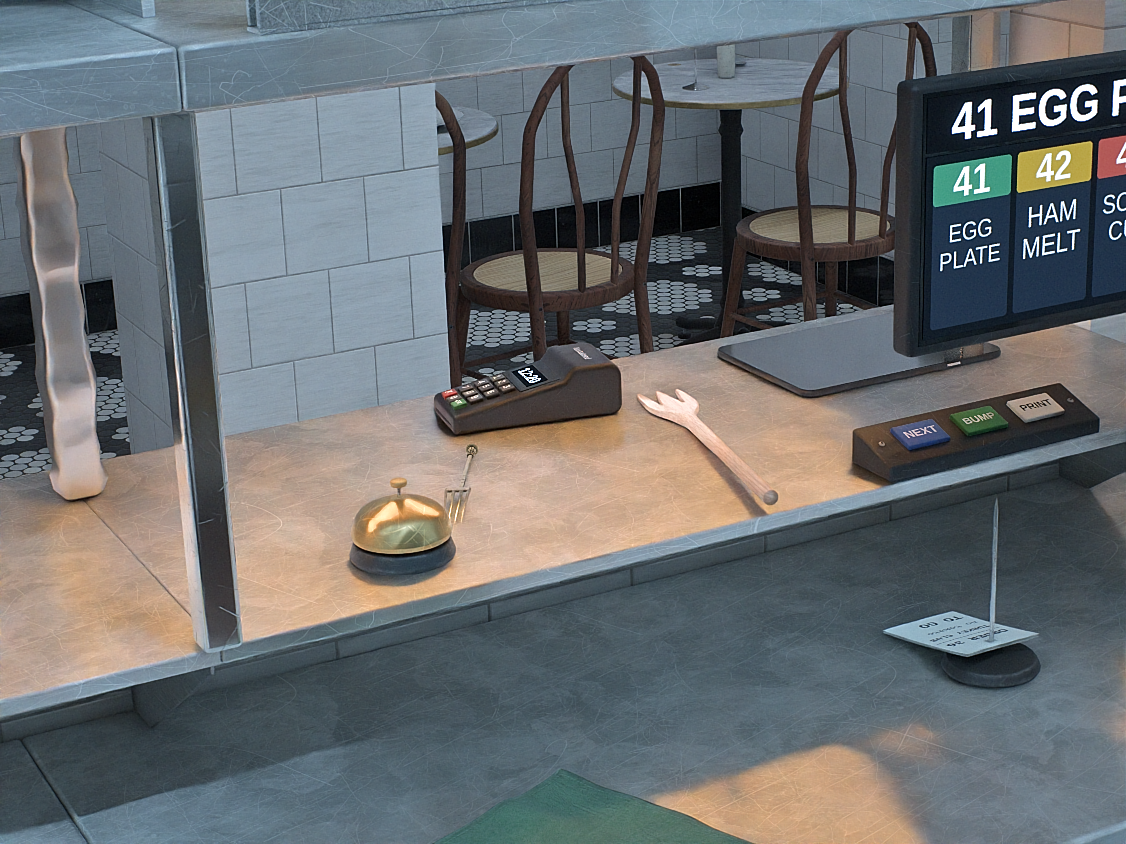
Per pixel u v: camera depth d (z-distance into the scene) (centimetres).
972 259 174.5
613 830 166.1
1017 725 180.5
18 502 192.3
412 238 385.2
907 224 171.2
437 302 391.2
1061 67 173.7
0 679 158.2
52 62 141.0
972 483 228.9
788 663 193.1
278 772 177.0
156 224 151.1
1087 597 204.3
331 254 378.5
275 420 382.3
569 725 183.2
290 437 206.3
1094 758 174.6
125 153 389.4
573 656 196.0
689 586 209.9
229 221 367.8
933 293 173.6
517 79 661.1
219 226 367.1
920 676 189.8
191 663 161.4
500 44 156.0
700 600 206.7
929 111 168.3
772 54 643.3
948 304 174.6
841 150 621.0
